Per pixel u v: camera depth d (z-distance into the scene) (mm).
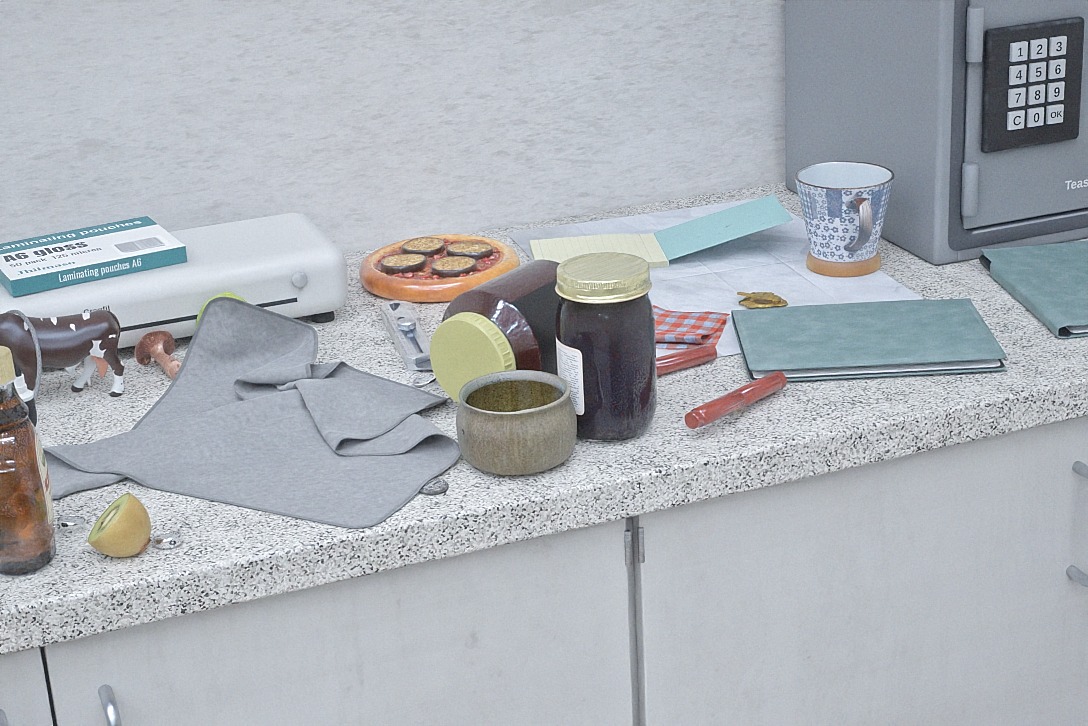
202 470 1483
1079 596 1677
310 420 1548
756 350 1624
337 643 1416
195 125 1883
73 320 1614
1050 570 1654
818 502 1537
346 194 1965
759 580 1541
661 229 1998
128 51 1835
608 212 2068
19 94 1810
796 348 1624
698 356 1632
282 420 1547
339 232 1976
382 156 1966
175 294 1706
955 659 1647
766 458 1480
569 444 1449
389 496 1424
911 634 1620
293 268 1741
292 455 1503
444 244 1913
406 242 1917
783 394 1573
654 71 2048
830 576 1567
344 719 1440
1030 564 1643
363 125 1947
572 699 1511
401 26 1928
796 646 1578
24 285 1667
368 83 1935
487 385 1488
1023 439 1595
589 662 1506
